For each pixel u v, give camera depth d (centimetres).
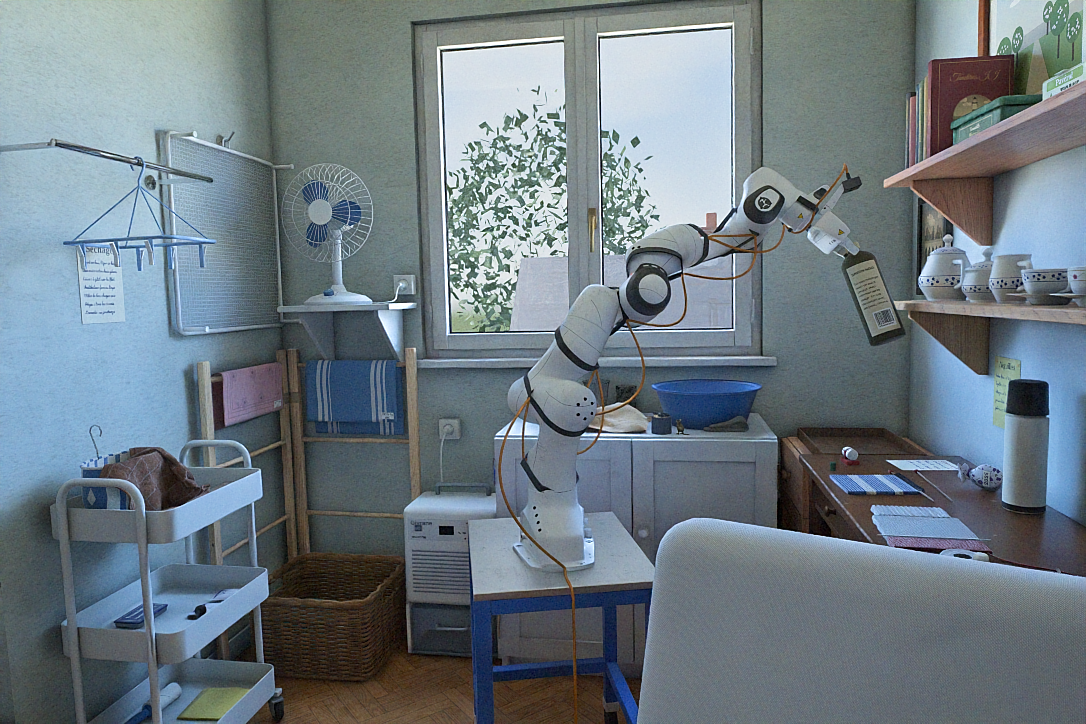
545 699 211.8
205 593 199.7
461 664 233.2
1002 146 137.1
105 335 186.6
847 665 69.0
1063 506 146.1
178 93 215.6
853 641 69.2
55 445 170.7
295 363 268.2
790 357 244.4
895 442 225.6
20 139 161.7
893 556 71.1
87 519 162.3
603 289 166.0
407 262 263.6
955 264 172.5
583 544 155.1
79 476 177.7
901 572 69.1
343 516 277.1
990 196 176.3
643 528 209.9
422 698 213.8
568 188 252.7
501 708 207.7
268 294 264.7
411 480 263.2
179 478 179.3
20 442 161.3
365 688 220.0
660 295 161.3
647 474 210.7
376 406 261.3
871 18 230.5
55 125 171.3
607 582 144.9
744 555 77.0
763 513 206.1
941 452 211.5
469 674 226.9
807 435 242.3
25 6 163.0
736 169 242.8
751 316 245.7
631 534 213.1
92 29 182.6
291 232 270.0
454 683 221.8
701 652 76.9
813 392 244.2
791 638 72.3
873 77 232.1
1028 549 124.8
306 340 273.0
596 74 247.6
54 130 171.0
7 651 157.3
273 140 267.9
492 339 262.2
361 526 276.3
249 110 253.1
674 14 241.6
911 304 171.3
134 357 196.9
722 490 208.4
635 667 221.9
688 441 207.8
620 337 254.5
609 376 255.2
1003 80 159.9
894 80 231.1
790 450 226.9
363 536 276.5
